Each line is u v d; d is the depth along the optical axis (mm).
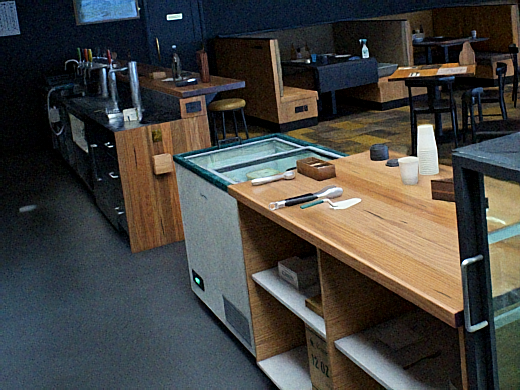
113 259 4698
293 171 2967
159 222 4841
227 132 8745
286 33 10349
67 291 4236
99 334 3622
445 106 6490
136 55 9392
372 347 2218
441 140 6967
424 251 1943
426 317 2375
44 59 8827
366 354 2180
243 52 8964
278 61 8241
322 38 10648
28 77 8750
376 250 1989
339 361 2297
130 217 4739
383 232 2126
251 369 3119
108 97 6591
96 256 4792
